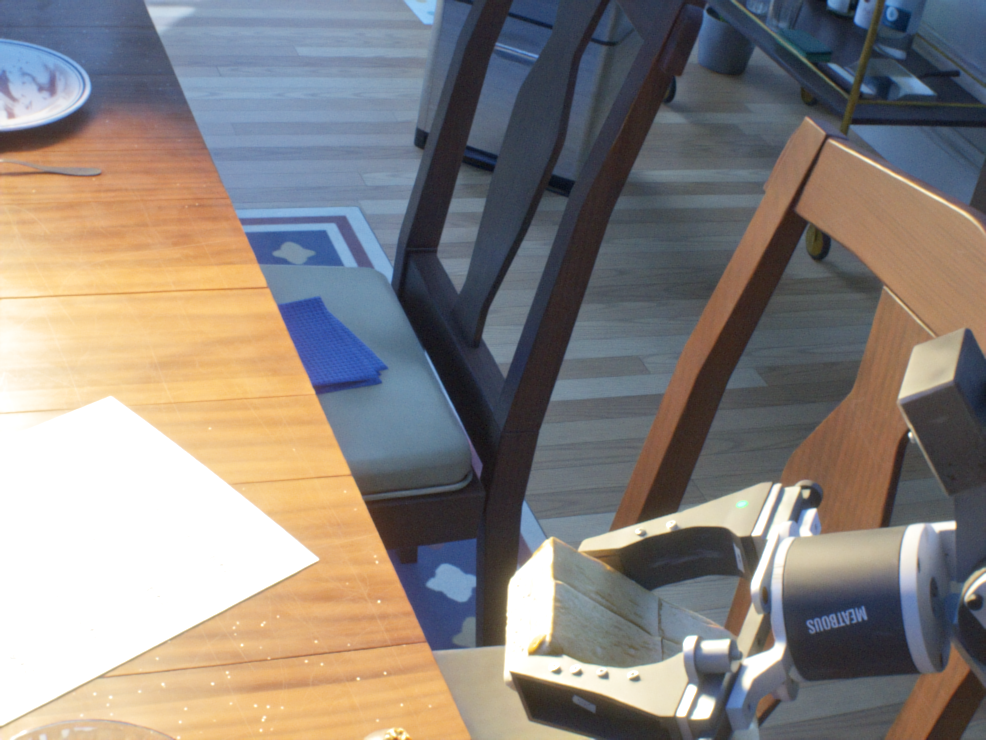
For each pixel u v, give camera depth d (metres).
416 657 0.959
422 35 3.859
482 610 1.771
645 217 3.232
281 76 3.521
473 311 1.766
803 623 0.584
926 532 0.593
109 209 1.351
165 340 1.199
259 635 0.952
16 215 1.317
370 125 3.381
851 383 2.820
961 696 1.006
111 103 1.524
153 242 1.317
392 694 0.929
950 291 1.064
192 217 1.363
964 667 0.998
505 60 3.161
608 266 3.032
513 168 1.707
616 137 1.471
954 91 3.312
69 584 0.955
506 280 2.922
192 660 0.924
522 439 1.641
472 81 1.817
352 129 3.350
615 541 0.684
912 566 0.570
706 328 1.282
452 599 2.159
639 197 3.304
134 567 0.979
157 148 1.460
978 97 3.374
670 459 1.326
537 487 2.412
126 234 1.321
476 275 1.768
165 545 1.001
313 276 1.890
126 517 1.016
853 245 1.155
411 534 1.659
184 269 1.289
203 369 1.176
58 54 1.556
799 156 1.214
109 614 0.941
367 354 1.753
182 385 1.154
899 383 1.108
